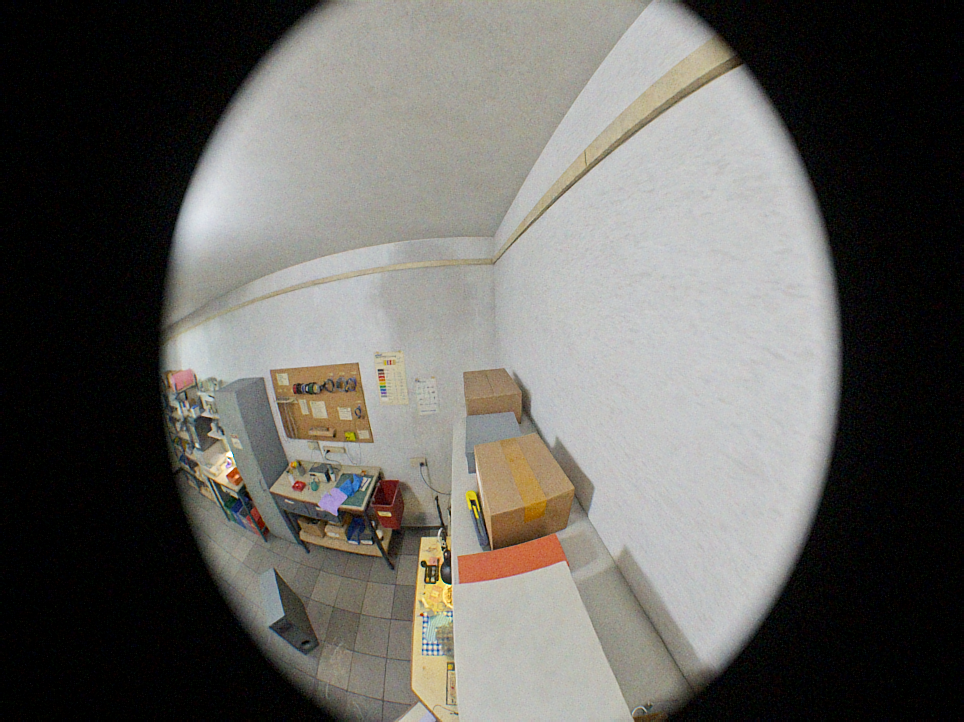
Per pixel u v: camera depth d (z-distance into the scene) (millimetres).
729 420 132
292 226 650
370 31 112
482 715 62
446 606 847
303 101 166
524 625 153
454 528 411
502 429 672
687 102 103
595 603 234
